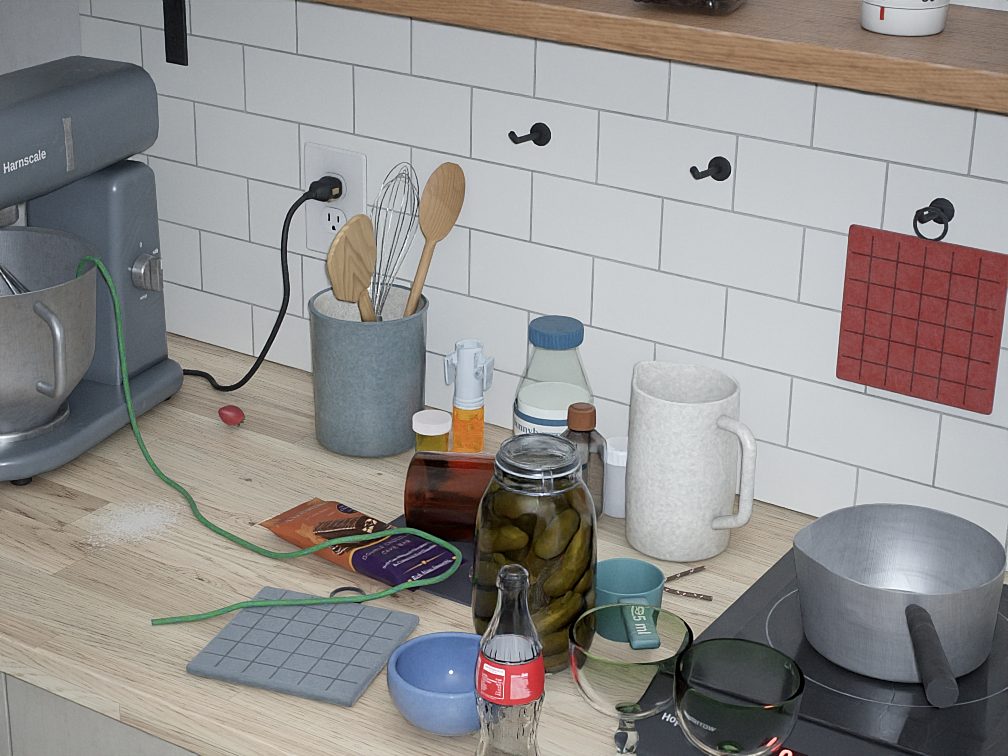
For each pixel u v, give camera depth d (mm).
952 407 1792
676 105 1854
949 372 1750
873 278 1763
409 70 2016
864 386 1836
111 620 1701
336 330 1967
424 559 1763
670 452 1773
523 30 1671
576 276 1980
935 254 1722
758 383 1900
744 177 1838
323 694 1581
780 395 1890
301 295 2198
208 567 1793
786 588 1655
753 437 1745
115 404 2050
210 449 2032
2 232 2050
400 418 2010
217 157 2204
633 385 1795
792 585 1660
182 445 2040
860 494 1875
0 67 2369
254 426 2088
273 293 2221
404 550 1772
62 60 2055
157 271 2075
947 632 1497
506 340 2056
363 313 1951
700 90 1835
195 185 2236
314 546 1786
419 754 1518
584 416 1845
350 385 1985
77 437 1977
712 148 1847
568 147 1937
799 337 1858
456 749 1525
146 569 1788
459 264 2059
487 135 1987
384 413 1998
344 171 2102
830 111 1768
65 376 1879
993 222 1715
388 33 2017
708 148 1850
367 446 2010
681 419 1760
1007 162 1691
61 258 2044
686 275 1907
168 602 1732
